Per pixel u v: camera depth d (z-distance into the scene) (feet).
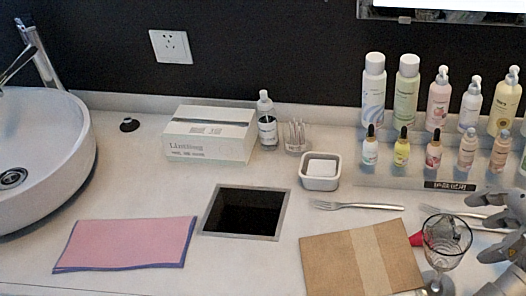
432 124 3.402
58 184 3.023
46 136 3.695
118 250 2.985
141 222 3.161
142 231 3.103
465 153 3.241
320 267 2.902
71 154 3.073
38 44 3.488
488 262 2.431
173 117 3.657
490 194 2.599
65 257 2.940
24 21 3.262
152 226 3.138
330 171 3.362
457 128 3.474
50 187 2.974
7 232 2.956
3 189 3.289
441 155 3.316
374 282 2.823
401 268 2.891
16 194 2.812
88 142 3.259
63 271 2.869
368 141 3.278
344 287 2.796
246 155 3.567
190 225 3.098
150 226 3.137
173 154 3.576
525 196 2.401
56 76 3.687
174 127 3.558
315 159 3.461
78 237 3.044
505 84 3.195
